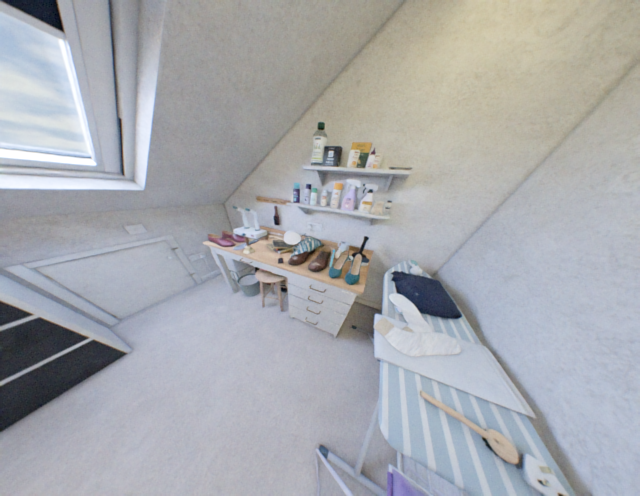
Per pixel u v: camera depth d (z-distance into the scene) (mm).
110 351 842
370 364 988
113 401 731
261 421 712
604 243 351
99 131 559
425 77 582
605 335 302
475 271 691
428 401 332
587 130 478
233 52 447
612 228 348
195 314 1226
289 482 573
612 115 431
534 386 368
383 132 721
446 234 862
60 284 836
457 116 605
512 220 610
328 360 988
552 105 510
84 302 917
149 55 400
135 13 354
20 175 565
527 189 600
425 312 559
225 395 786
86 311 937
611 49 427
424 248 958
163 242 1173
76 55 385
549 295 408
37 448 594
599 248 355
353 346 1091
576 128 512
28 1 305
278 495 547
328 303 867
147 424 674
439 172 723
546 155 573
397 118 676
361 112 712
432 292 624
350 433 701
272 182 1131
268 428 694
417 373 381
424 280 711
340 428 713
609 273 327
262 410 746
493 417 316
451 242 876
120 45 389
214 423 694
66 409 694
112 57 412
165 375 842
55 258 775
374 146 765
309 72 604
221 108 591
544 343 381
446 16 496
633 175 349
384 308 587
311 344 1078
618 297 304
